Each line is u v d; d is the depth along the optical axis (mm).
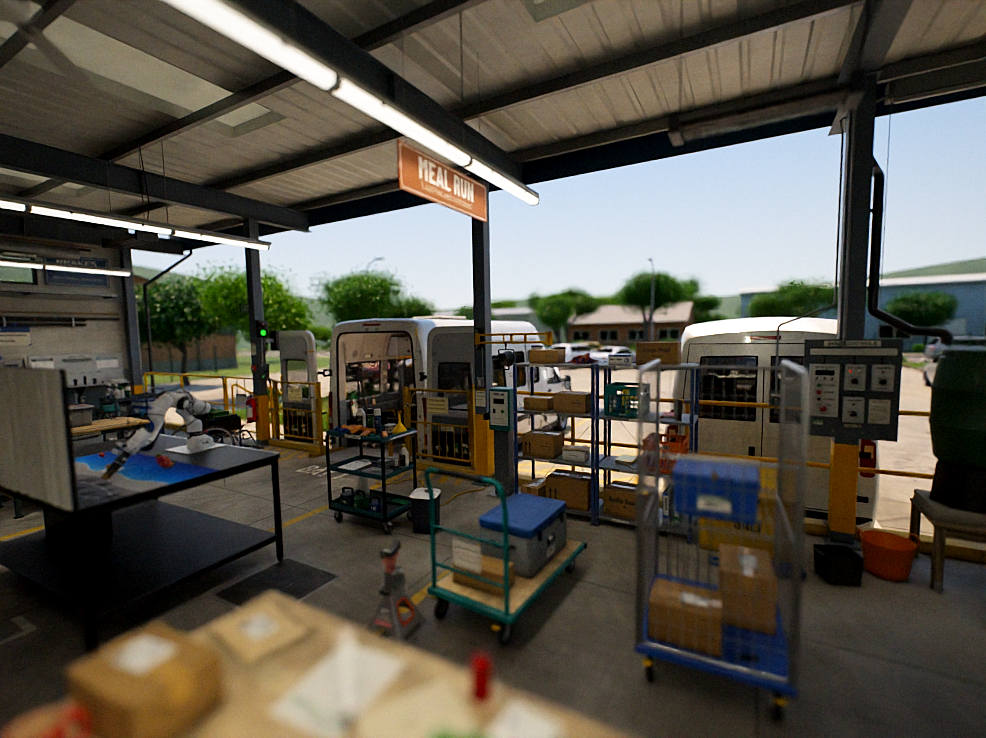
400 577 2817
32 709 2260
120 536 3692
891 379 3505
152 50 3776
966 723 2080
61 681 2443
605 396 4167
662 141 5350
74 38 3804
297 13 3141
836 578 3202
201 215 8860
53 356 8657
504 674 2432
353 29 3565
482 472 5501
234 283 16373
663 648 2279
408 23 3398
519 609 2674
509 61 4030
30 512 4873
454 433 6051
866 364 3619
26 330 8335
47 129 5150
